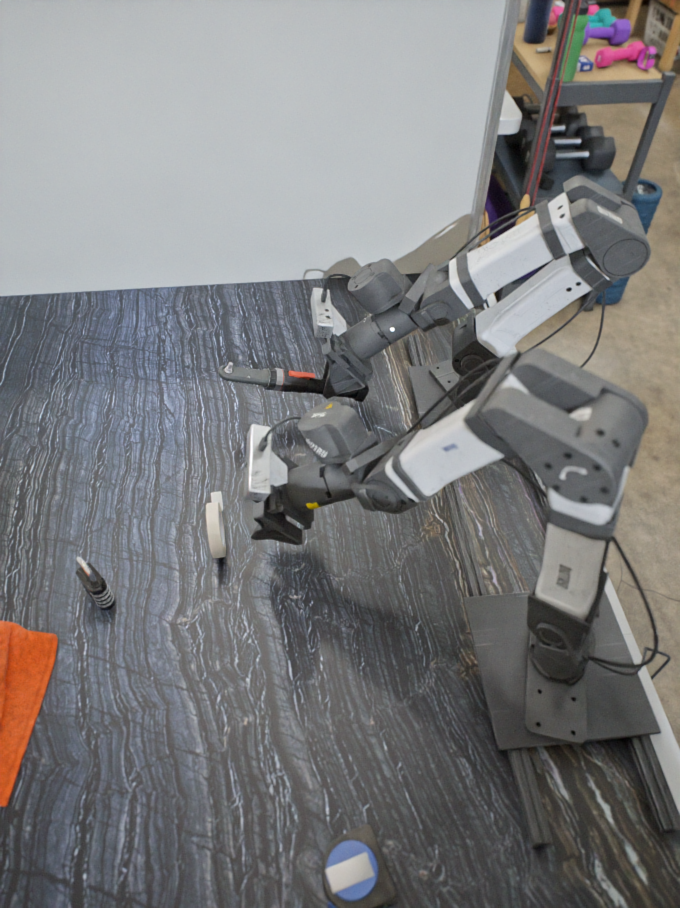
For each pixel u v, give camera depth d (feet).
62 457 3.538
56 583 3.039
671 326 8.196
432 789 2.470
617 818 2.407
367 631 2.885
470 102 3.798
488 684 2.644
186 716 2.646
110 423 3.702
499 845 2.351
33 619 2.921
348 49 3.528
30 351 4.104
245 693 2.706
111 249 4.291
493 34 3.540
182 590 3.016
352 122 3.821
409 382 3.922
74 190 3.971
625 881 2.280
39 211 4.050
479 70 3.671
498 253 2.909
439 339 4.182
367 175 4.073
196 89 3.608
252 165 3.958
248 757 2.544
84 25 3.331
